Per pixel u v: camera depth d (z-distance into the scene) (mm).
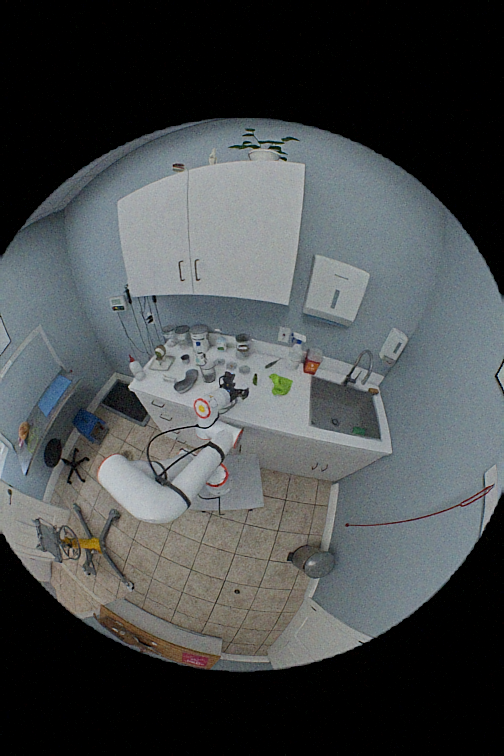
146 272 653
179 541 1088
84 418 1494
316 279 651
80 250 686
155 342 1471
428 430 504
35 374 854
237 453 1365
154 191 284
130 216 380
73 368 1411
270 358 1214
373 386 1091
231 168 212
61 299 922
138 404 1945
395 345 746
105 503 1176
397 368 880
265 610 622
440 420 427
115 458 352
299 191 262
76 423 1436
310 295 725
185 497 352
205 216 412
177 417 1160
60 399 936
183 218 420
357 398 1111
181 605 606
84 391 1660
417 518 327
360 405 1138
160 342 1455
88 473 1335
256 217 393
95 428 1593
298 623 393
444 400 417
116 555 831
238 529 1210
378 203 233
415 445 578
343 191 276
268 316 1018
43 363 945
